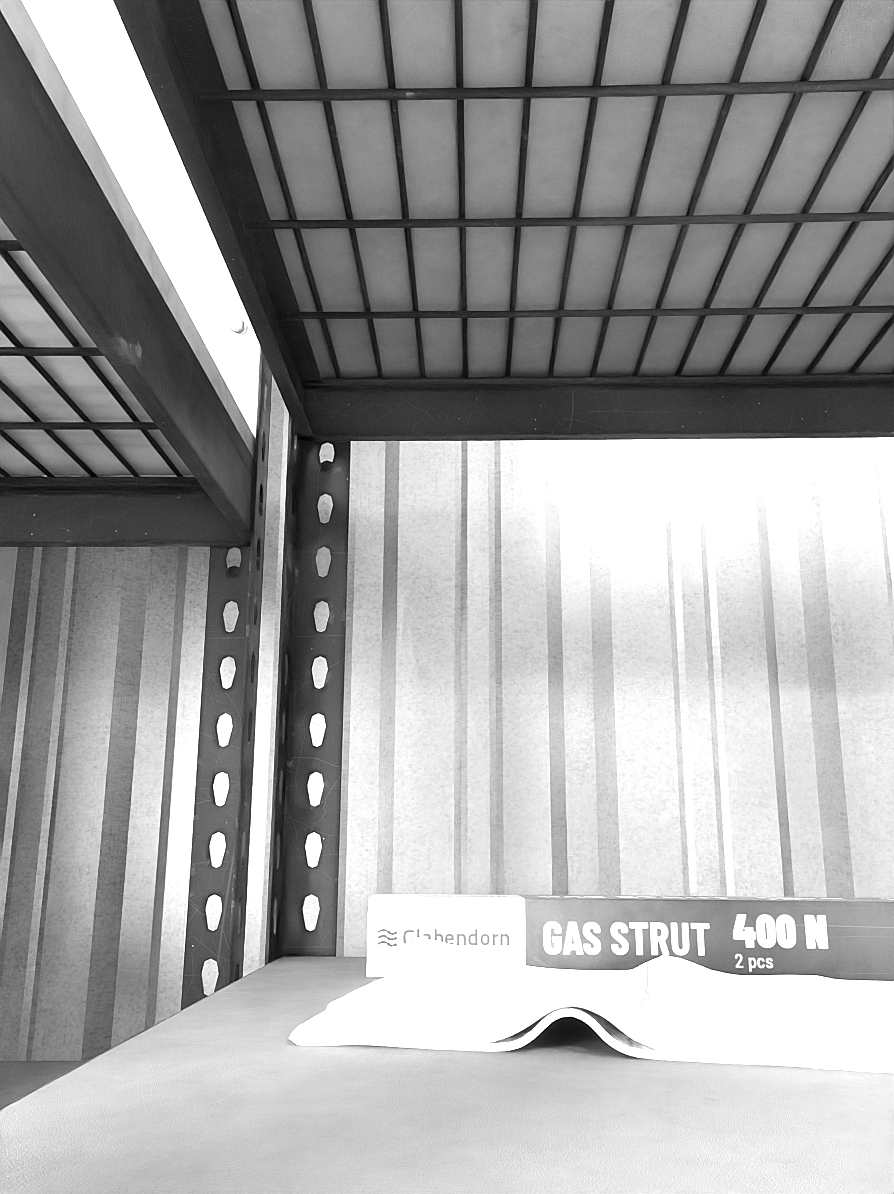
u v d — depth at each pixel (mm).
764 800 975
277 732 661
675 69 457
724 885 960
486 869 966
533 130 494
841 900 566
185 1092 287
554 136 498
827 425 737
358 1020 373
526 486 1052
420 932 553
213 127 484
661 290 628
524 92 460
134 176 782
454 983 475
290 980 536
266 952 630
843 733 988
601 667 1022
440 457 1062
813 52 444
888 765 980
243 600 719
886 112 484
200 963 664
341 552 725
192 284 761
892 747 984
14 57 343
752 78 462
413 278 614
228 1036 374
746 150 509
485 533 1042
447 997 430
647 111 482
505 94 460
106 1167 220
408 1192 203
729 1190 206
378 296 640
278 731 661
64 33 813
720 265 606
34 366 565
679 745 990
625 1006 385
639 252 593
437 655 1014
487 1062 328
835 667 1003
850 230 568
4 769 997
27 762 998
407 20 431
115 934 980
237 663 708
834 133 497
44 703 1011
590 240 582
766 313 644
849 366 731
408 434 734
